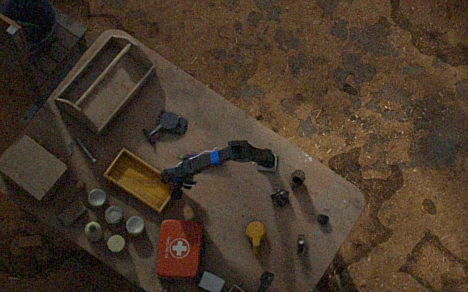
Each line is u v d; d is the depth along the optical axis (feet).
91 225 16.101
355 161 20.406
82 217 16.812
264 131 17.756
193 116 17.644
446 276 19.946
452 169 20.669
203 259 16.901
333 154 20.381
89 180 17.021
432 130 20.868
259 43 20.882
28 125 17.153
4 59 18.964
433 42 21.489
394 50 21.298
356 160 20.416
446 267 19.991
